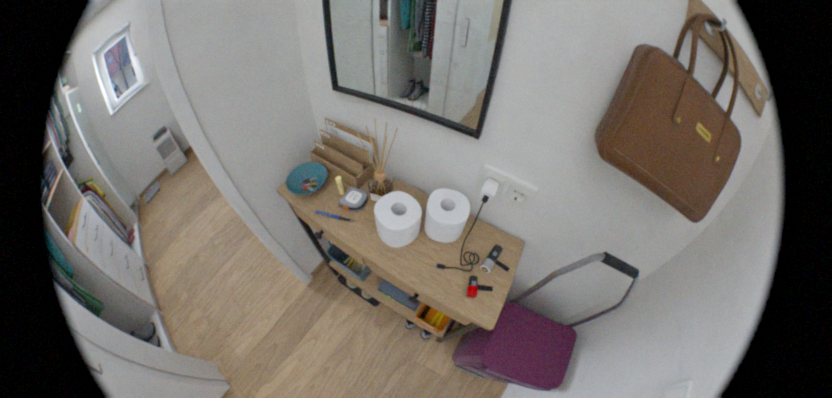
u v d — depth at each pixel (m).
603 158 0.269
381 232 0.560
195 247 1.249
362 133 0.683
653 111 0.175
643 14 0.149
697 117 0.122
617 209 0.385
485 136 0.490
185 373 0.428
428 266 0.554
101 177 0.629
